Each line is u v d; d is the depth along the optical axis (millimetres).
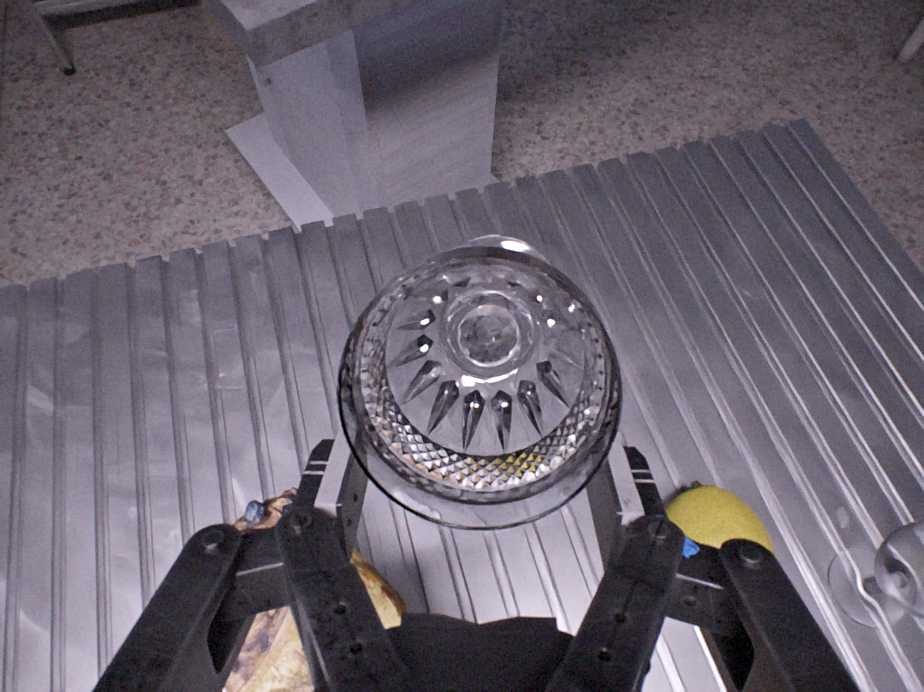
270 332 600
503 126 1756
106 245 1554
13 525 518
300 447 560
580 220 667
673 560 136
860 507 529
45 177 1654
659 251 649
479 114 1200
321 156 1381
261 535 148
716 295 624
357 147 1147
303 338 598
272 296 631
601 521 167
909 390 578
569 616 486
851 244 655
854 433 563
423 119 1118
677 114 1784
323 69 1081
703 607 140
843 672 114
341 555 137
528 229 676
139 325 603
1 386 572
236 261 653
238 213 1604
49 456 542
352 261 640
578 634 115
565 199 680
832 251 651
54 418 559
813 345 599
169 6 1989
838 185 693
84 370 580
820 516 530
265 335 599
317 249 646
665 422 561
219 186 1645
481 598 492
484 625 124
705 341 600
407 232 658
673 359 591
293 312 611
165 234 1571
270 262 653
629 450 177
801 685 112
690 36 1943
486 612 487
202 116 1764
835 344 606
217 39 1917
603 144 1728
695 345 598
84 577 496
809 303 627
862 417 565
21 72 1841
